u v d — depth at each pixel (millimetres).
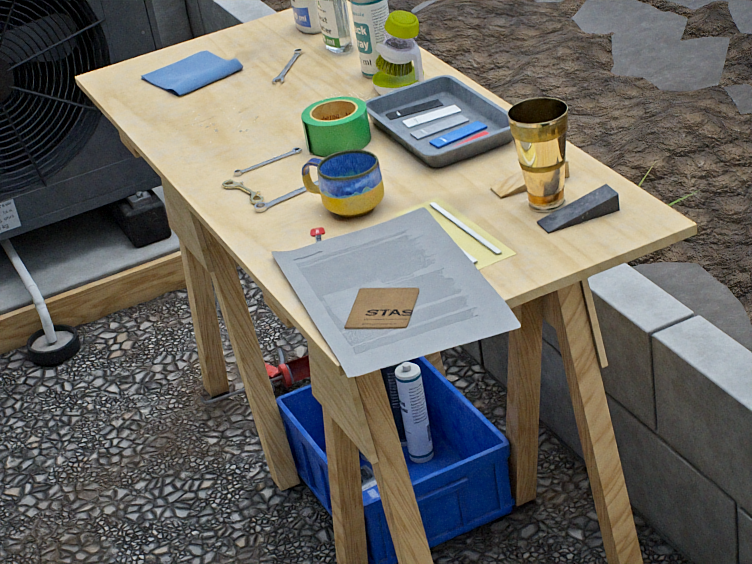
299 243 2384
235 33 3158
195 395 3475
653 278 4285
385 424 2394
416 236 2342
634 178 4559
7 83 3589
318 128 2593
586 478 3031
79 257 3878
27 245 3974
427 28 5641
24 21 3929
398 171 2538
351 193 2384
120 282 3803
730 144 4713
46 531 3140
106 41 3655
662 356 2609
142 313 3811
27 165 4026
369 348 2108
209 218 2497
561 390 3045
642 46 5500
